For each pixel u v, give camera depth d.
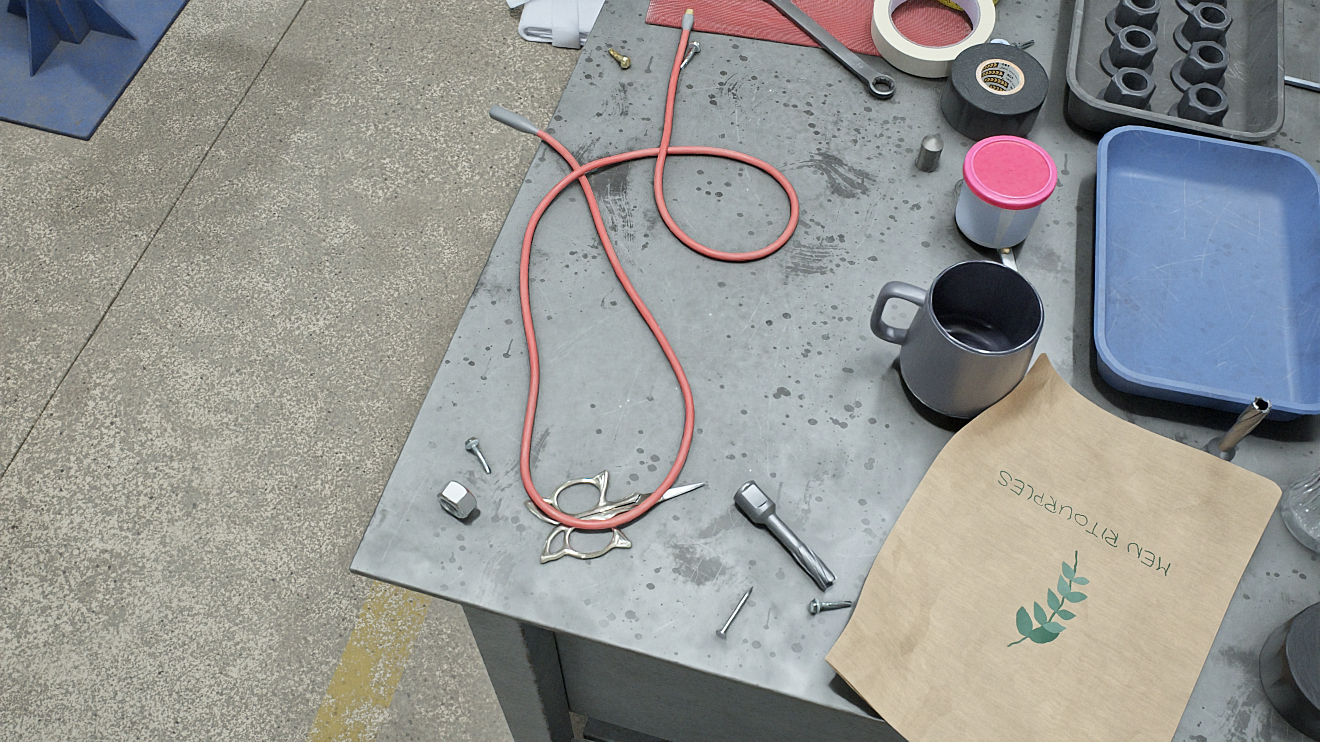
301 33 2.255
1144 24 1.038
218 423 1.810
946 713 0.736
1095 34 1.054
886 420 0.848
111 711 1.577
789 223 0.933
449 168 2.083
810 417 0.848
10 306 1.918
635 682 1.158
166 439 1.794
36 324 1.900
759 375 0.866
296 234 2.002
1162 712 0.738
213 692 1.593
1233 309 0.899
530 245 0.921
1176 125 0.945
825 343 0.881
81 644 1.625
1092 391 0.863
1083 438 0.840
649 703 1.208
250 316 1.914
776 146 0.983
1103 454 0.834
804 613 0.771
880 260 0.922
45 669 1.605
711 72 1.026
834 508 0.811
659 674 1.112
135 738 1.559
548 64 2.219
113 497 1.742
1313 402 0.836
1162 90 1.019
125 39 2.226
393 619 1.651
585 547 0.793
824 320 0.892
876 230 0.938
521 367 0.867
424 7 2.297
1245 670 0.754
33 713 1.574
